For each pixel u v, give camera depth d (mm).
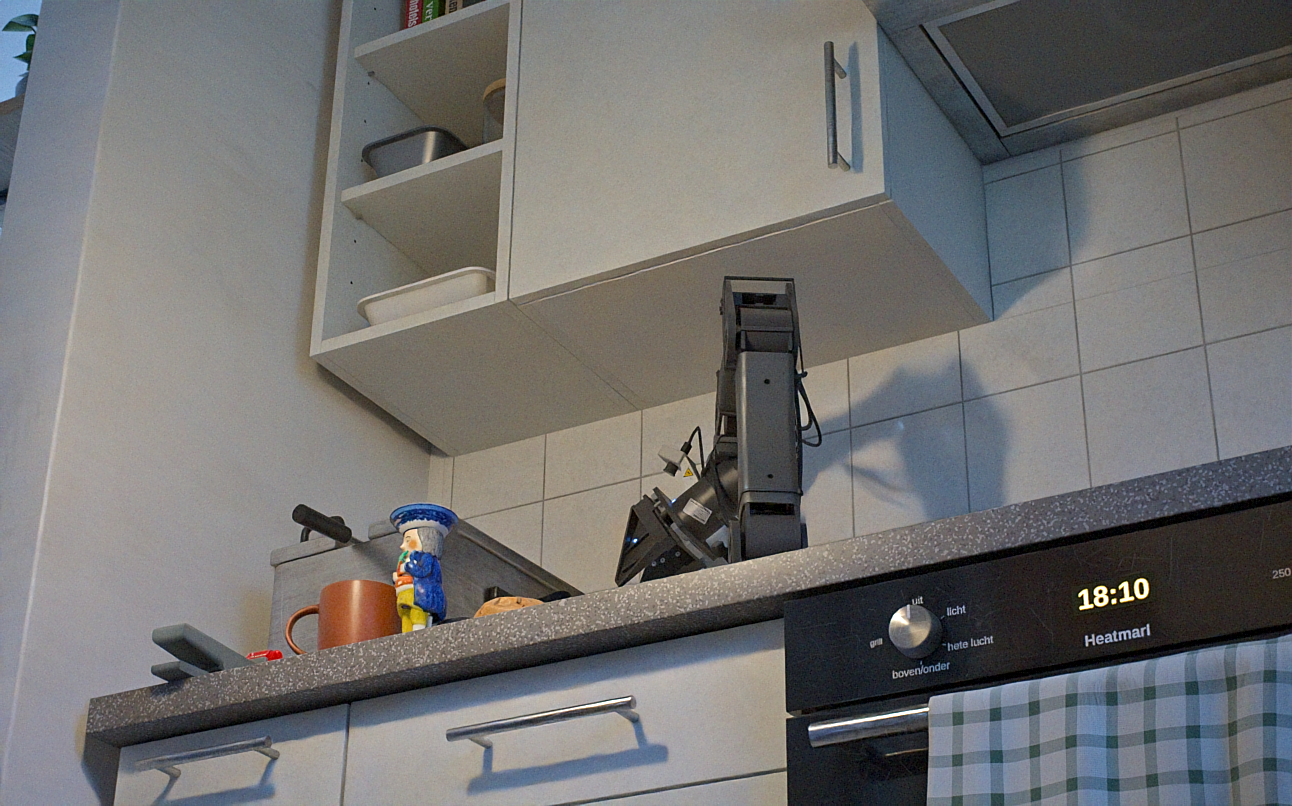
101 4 2659
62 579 2331
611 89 2686
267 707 2190
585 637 2011
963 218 2647
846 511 2654
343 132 2912
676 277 2577
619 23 2727
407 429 3003
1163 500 1768
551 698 2041
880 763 1796
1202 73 2591
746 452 2273
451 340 2718
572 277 2590
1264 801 1548
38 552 2306
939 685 1799
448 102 3064
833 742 1763
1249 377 2458
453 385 2824
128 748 2286
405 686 2132
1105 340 2571
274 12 2934
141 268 2564
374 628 2208
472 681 2096
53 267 2492
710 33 2642
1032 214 2696
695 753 1938
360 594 2220
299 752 2167
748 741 1916
